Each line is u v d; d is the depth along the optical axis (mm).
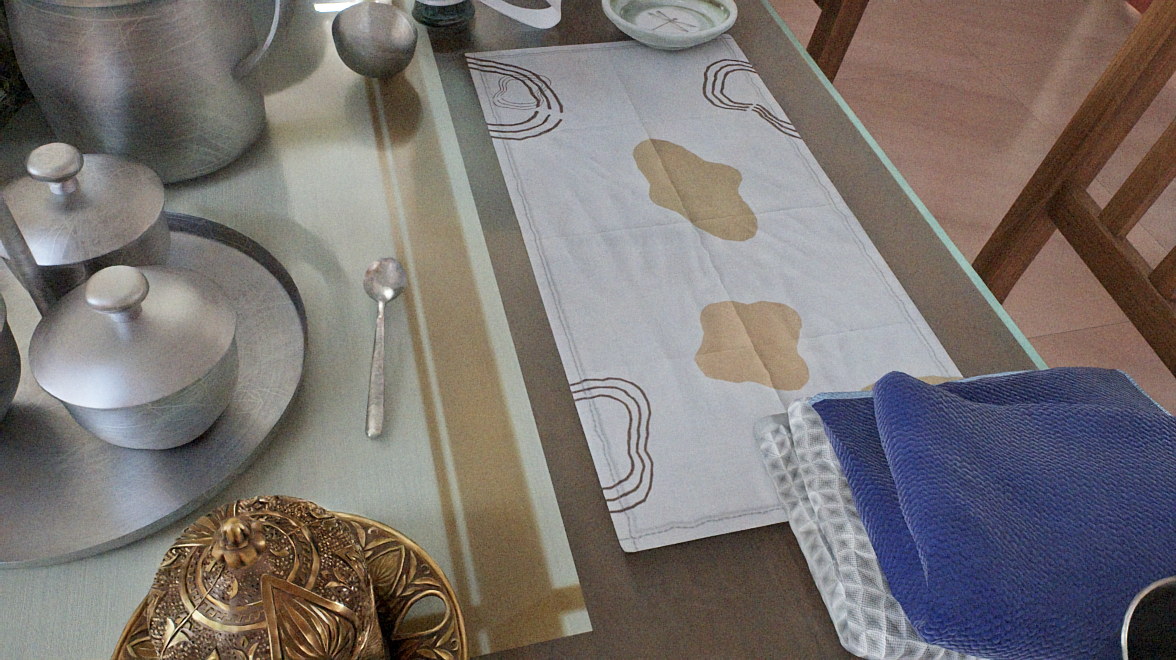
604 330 460
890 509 358
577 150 559
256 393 419
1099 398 411
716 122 590
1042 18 2329
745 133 584
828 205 541
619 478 402
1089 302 1625
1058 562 334
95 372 342
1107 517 348
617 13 650
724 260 502
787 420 423
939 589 323
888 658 341
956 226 1742
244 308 453
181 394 351
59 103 468
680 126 584
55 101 469
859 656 345
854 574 352
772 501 399
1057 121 2012
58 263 387
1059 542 339
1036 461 364
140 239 405
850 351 463
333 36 569
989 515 340
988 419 379
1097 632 326
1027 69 2153
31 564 350
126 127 475
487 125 570
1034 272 1669
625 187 538
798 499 393
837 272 502
